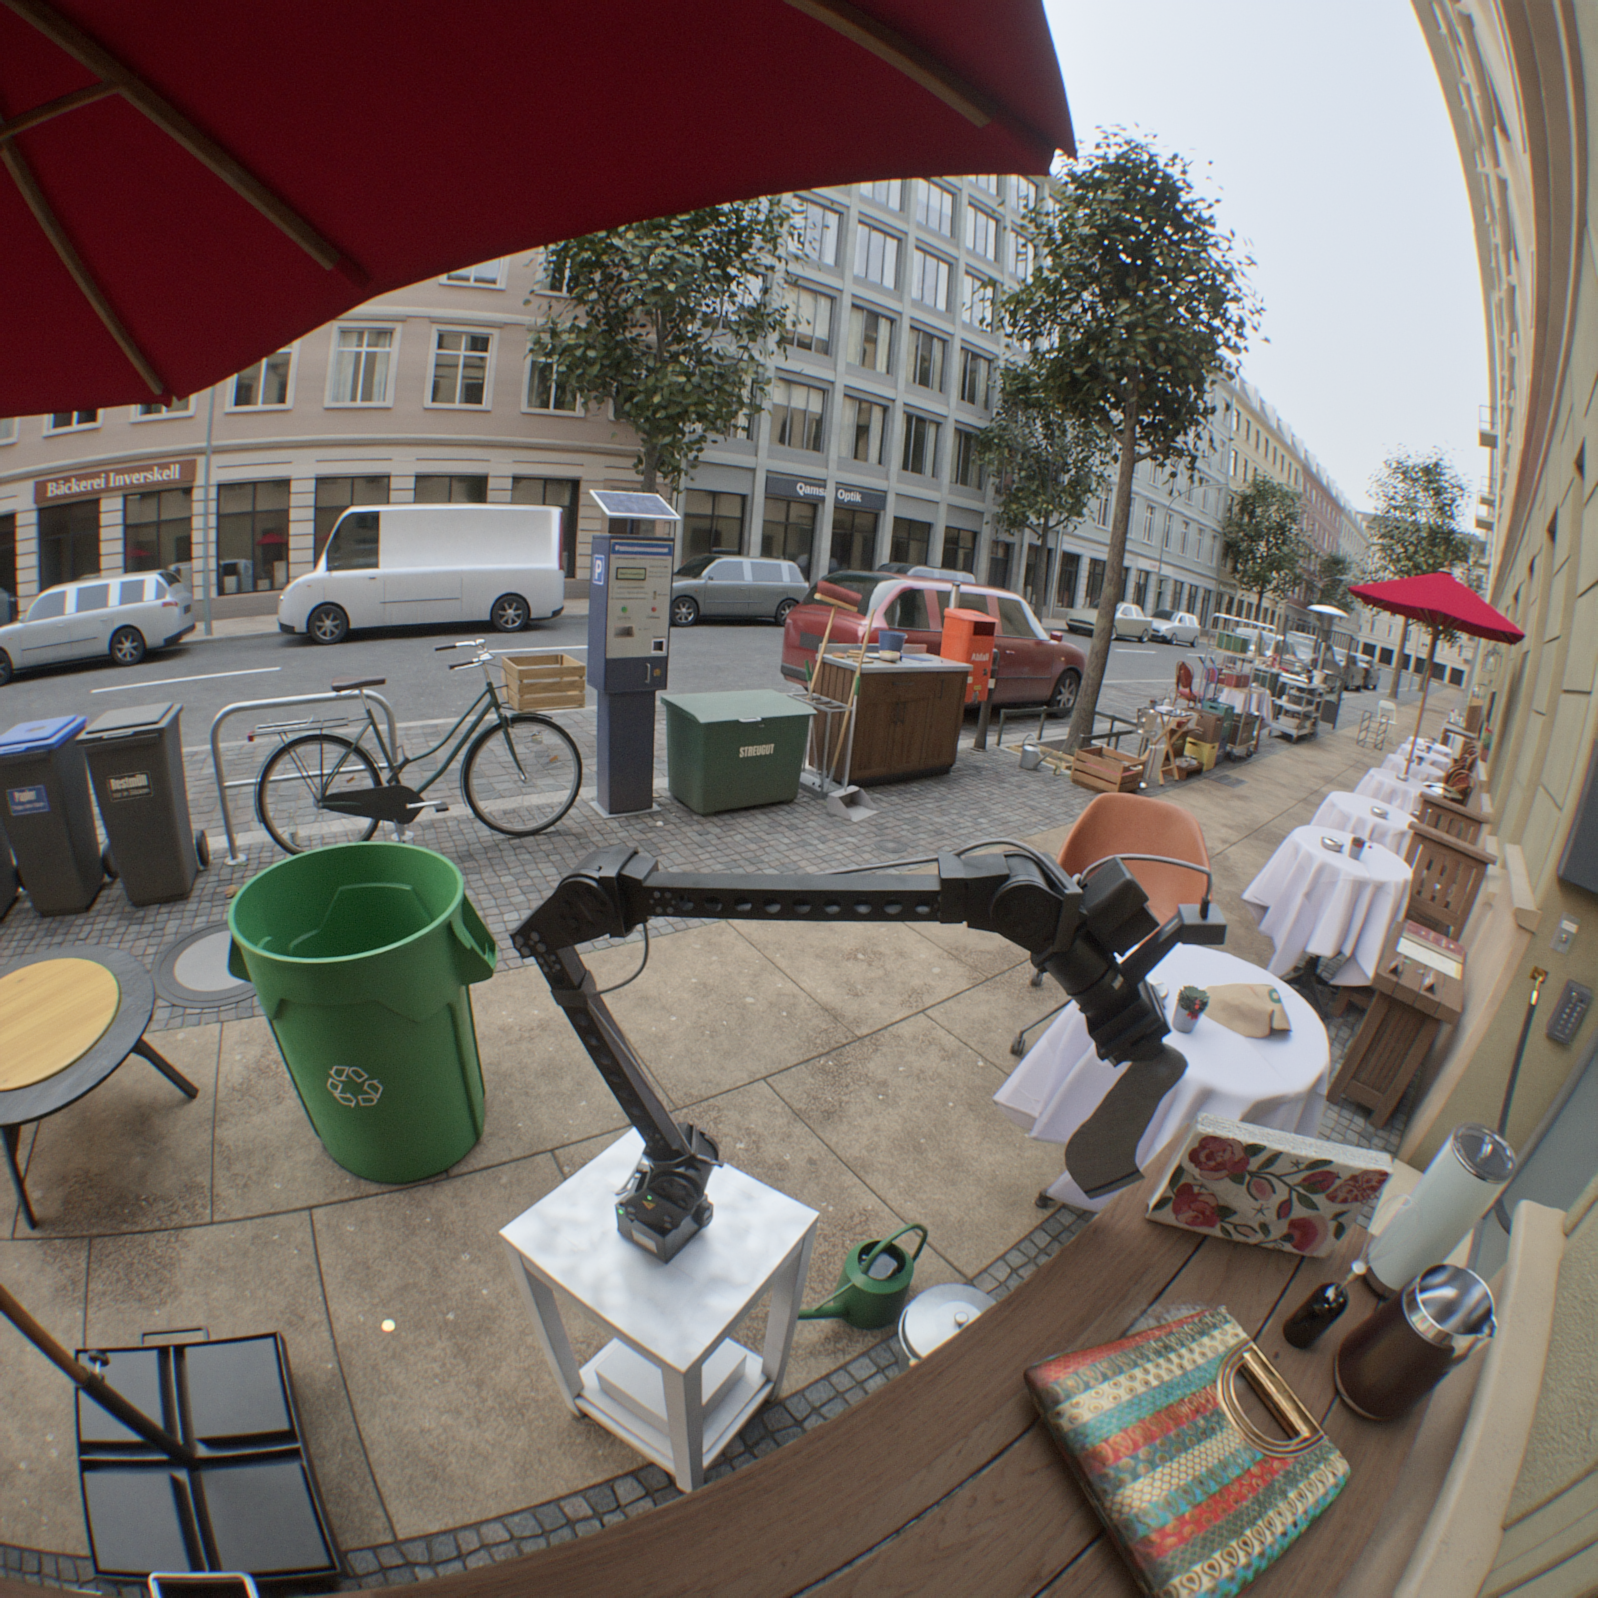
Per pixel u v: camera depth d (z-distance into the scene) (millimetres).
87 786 2288
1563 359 1385
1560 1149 898
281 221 554
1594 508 1144
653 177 529
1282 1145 558
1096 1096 1350
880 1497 362
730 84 412
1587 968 1051
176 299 692
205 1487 451
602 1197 856
